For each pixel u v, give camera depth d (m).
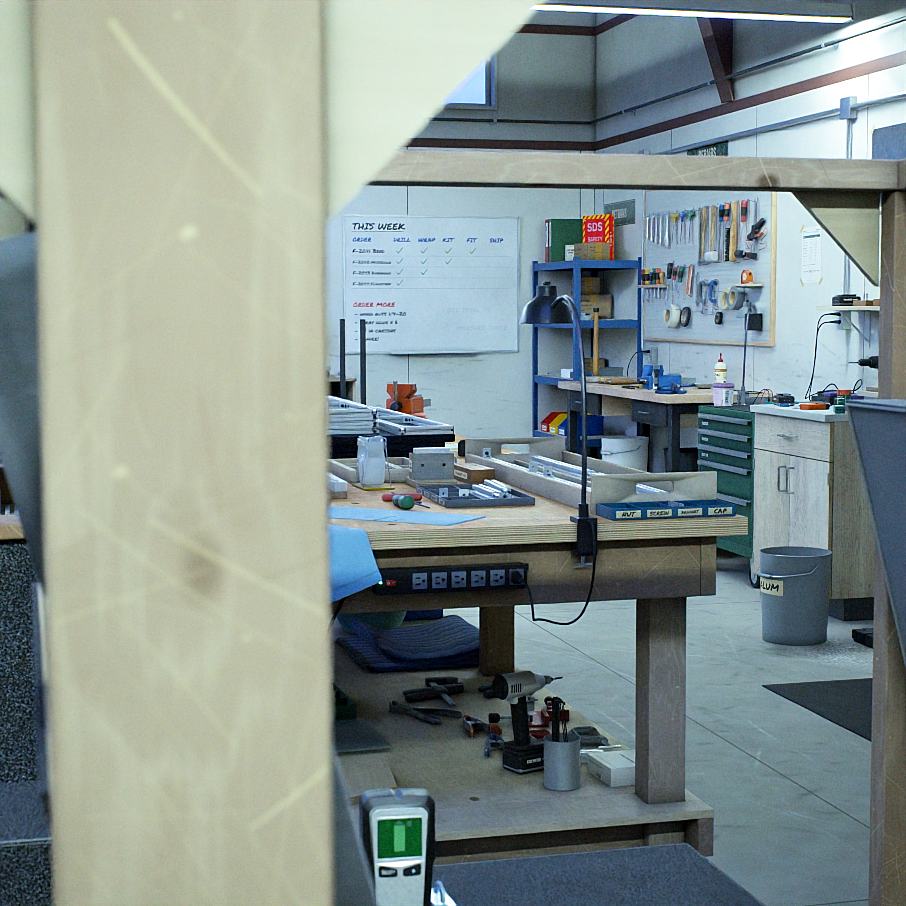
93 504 0.513
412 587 3.458
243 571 0.527
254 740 0.532
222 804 0.531
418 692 4.812
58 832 0.520
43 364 0.508
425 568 3.462
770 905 3.783
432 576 3.466
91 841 0.522
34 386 0.719
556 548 3.565
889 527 2.037
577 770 3.869
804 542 7.370
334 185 0.532
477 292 11.353
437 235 11.249
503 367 11.458
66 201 0.504
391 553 3.474
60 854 0.521
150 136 0.508
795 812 4.479
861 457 2.053
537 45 11.331
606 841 3.762
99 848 0.523
